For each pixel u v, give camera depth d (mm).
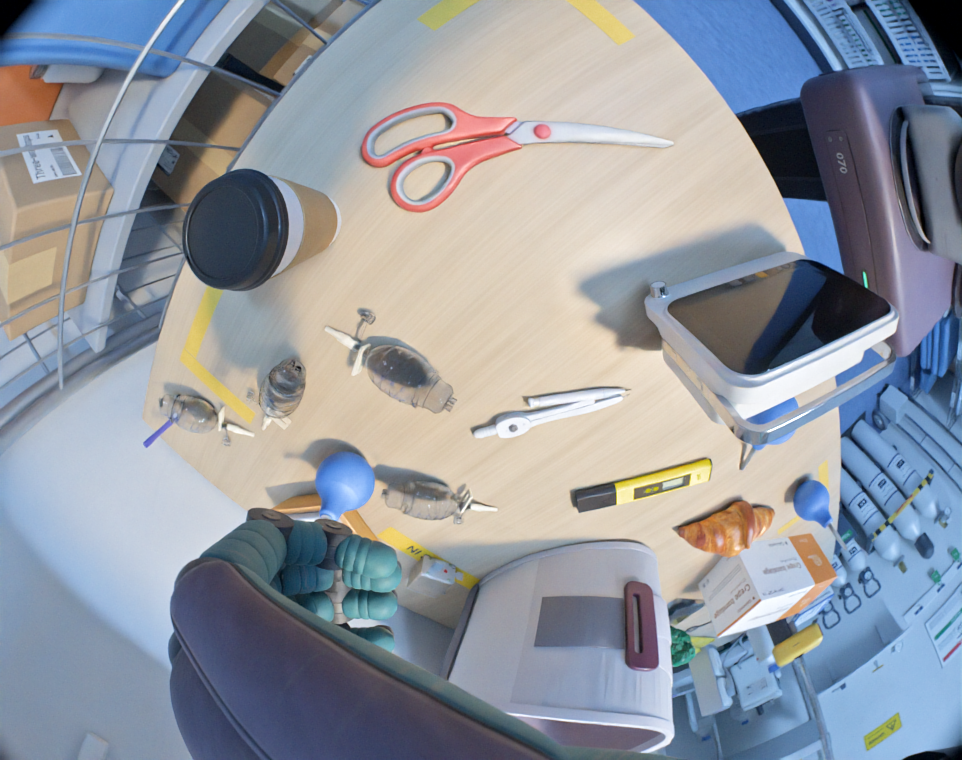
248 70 535
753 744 696
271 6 312
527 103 167
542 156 187
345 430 310
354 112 172
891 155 67
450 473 328
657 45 126
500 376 273
